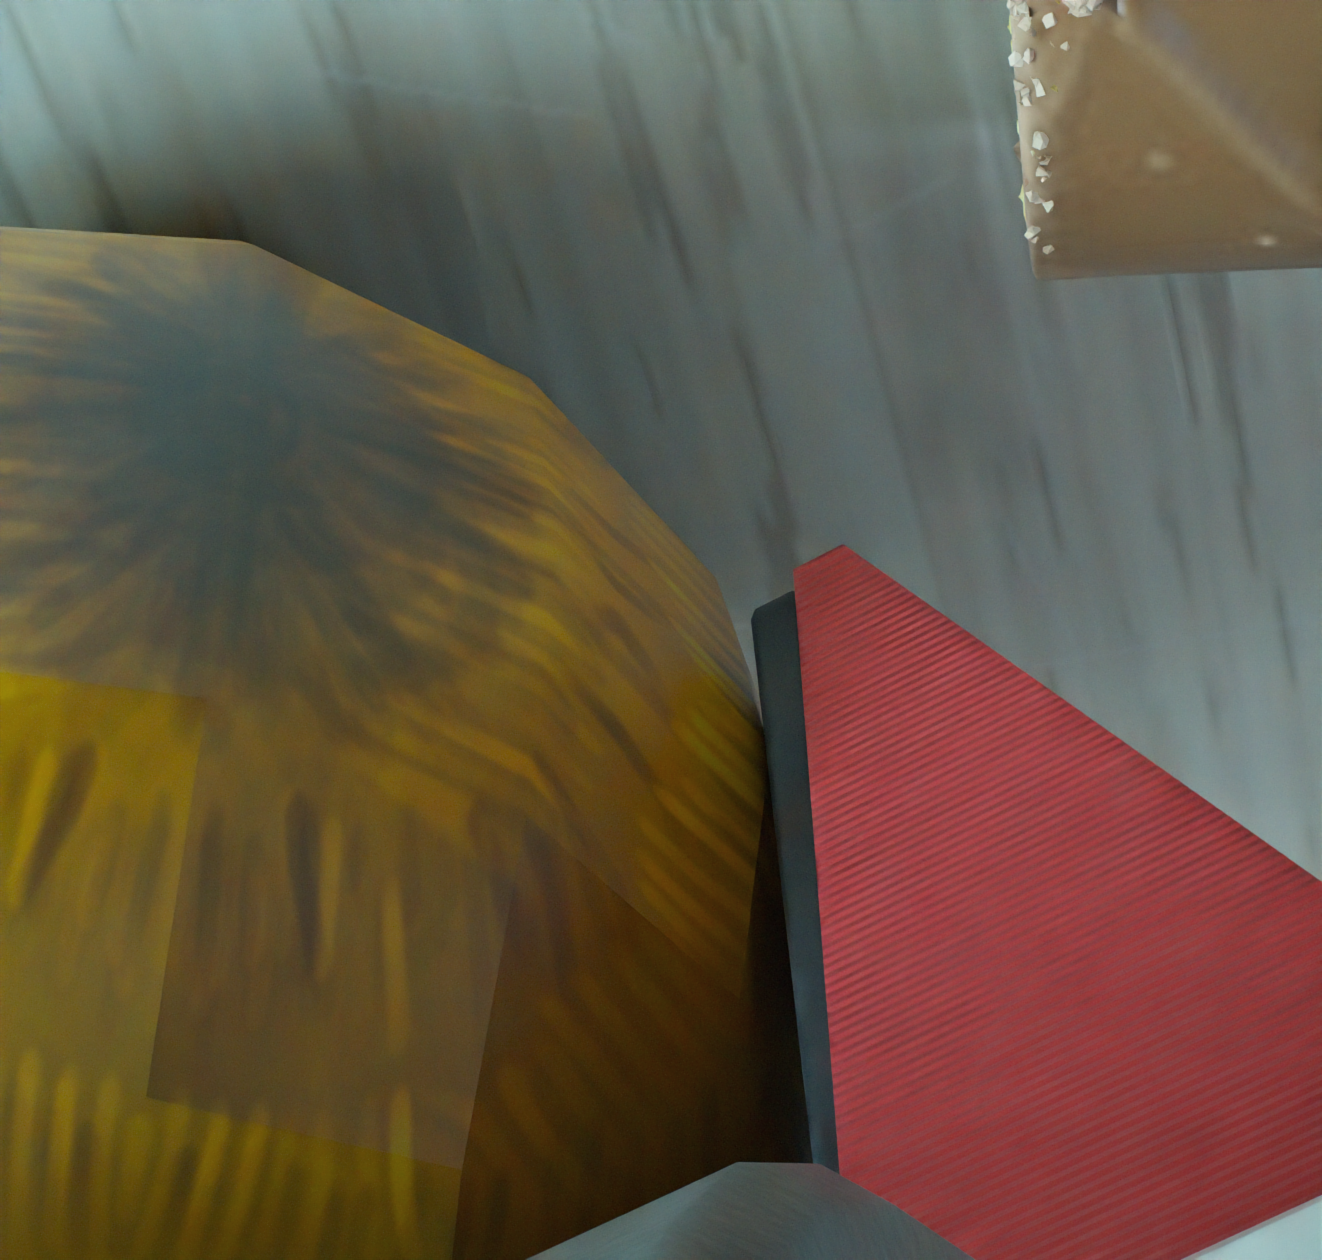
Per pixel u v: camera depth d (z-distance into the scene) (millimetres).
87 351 113
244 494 109
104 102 134
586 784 111
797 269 137
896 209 135
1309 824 156
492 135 134
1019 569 147
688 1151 110
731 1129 112
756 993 114
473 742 108
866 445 143
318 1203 102
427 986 105
